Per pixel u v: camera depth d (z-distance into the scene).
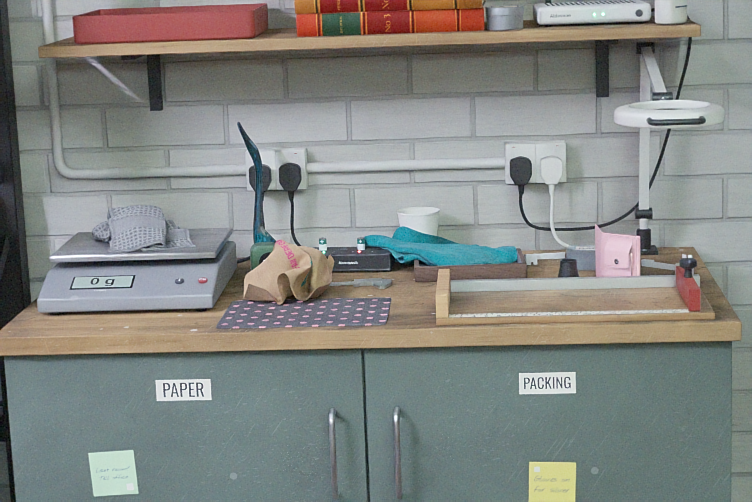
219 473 2.742
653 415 2.678
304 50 3.206
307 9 2.939
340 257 3.077
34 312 2.861
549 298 2.769
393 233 3.267
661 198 3.221
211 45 2.929
